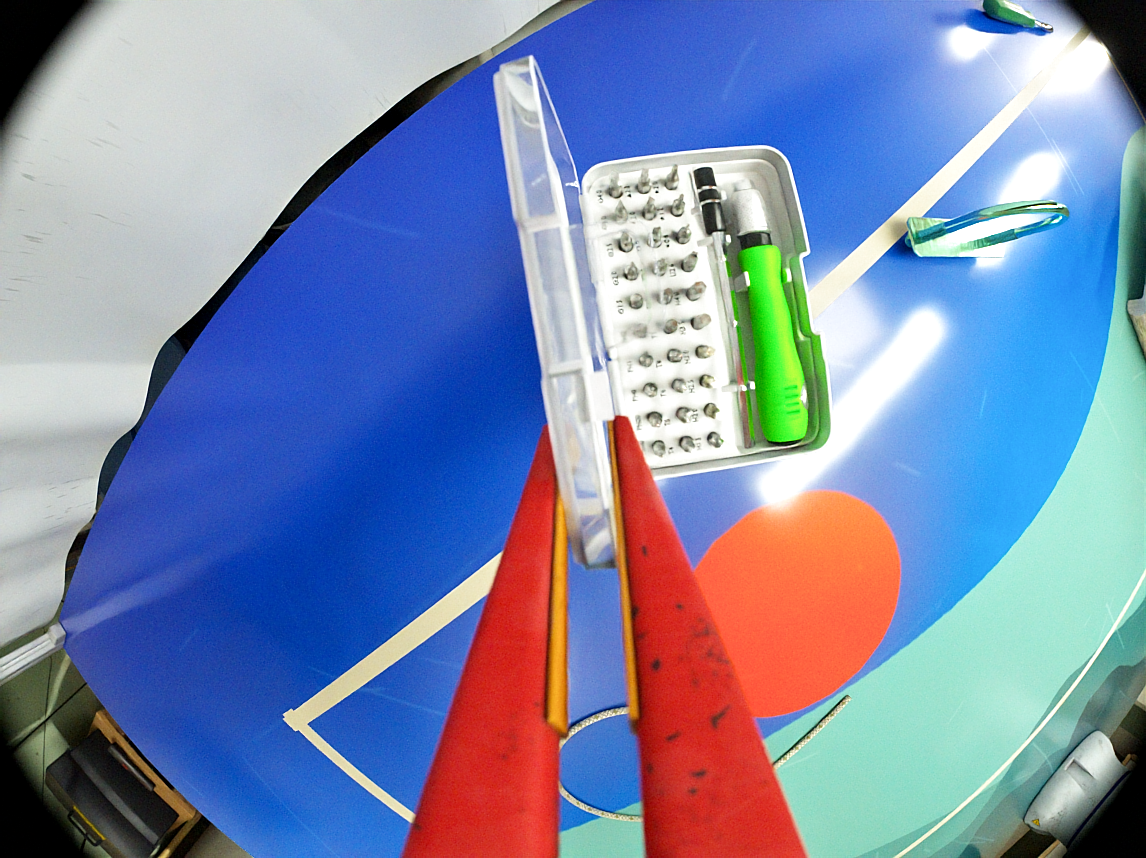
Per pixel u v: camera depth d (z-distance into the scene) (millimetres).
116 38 63
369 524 248
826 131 225
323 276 233
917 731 275
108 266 139
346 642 256
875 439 246
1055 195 226
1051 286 235
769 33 217
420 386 240
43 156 67
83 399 177
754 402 162
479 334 238
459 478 246
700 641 57
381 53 177
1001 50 209
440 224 231
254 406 240
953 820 299
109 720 669
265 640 257
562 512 82
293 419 241
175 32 83
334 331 236
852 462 247
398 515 248
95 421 195
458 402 241
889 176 228
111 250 133
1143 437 251
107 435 221
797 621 258
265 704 263
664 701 51
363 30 155
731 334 148
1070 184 224
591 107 224
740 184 137
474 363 239
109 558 251
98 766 559
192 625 256
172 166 132
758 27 216
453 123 224
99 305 154
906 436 246
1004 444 248
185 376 237
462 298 235
